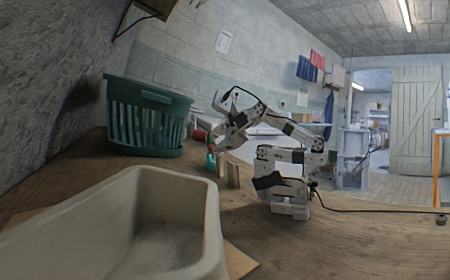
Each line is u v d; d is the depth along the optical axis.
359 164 2.062
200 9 0.935
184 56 0.823
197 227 0.079
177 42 0.734
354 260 0.161
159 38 0.535
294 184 0.279
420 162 2.891
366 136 2.314
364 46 3.245
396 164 3.010
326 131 2.940
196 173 0.230
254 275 0.069
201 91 1.010
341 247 0.189
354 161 2.162
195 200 0.098
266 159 0.274
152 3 0.188
